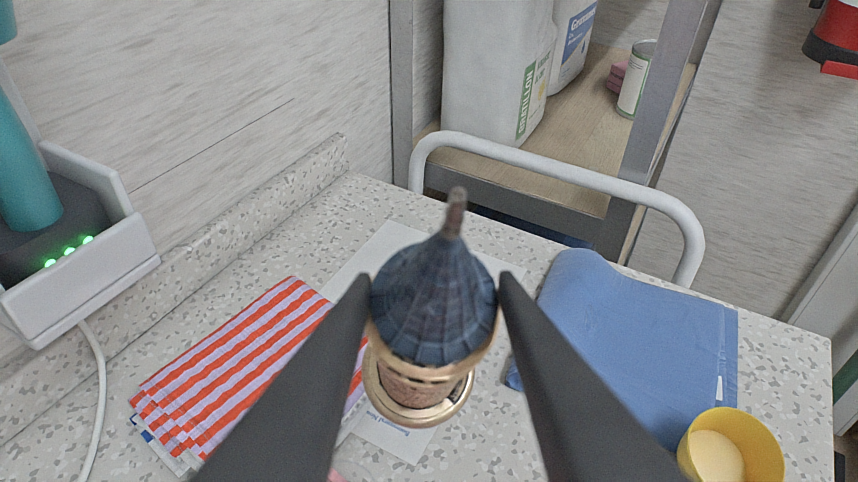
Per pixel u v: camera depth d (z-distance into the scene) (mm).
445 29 713
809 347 487
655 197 615
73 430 406
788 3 983
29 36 337
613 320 497
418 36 763
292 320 458
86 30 366
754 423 369
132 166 431
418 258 119
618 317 500
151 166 447
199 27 443
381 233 592
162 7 408
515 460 398
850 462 1334
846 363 1152
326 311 465
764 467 368
